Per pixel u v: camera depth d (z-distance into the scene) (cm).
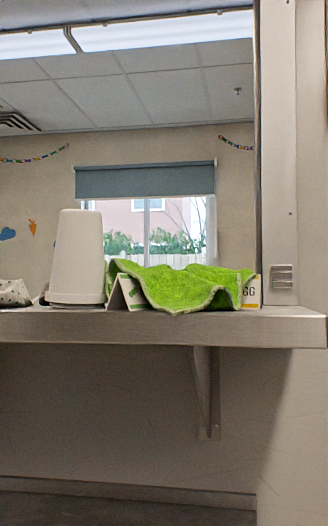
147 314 60.4
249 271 68.8
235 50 354.0
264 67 87.7
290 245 84.9
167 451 90.7
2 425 96.8
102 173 523.2
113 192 519.3
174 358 91.5
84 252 70.2
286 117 86.5
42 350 96.3
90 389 94.1
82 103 454.1
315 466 86.0
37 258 537.2
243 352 89.4
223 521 82.1
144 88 419.9
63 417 94.7
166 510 86.0
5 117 523.2
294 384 87.5
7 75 395.3
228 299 62.3
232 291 66.0
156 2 294.8
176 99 444.2
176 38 321.2
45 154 543.3
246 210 499.7
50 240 535.8
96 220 71.7
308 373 87.2
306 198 89.1
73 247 70.0
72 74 392.8
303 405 87.0
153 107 463.5
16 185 547.1
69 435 94.2
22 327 63.1
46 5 297.7
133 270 67.5
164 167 511.5
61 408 94.8
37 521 82.1
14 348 97.4
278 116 86.7
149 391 92.0
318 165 89.1
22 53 341.8
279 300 84.7
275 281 83.1
